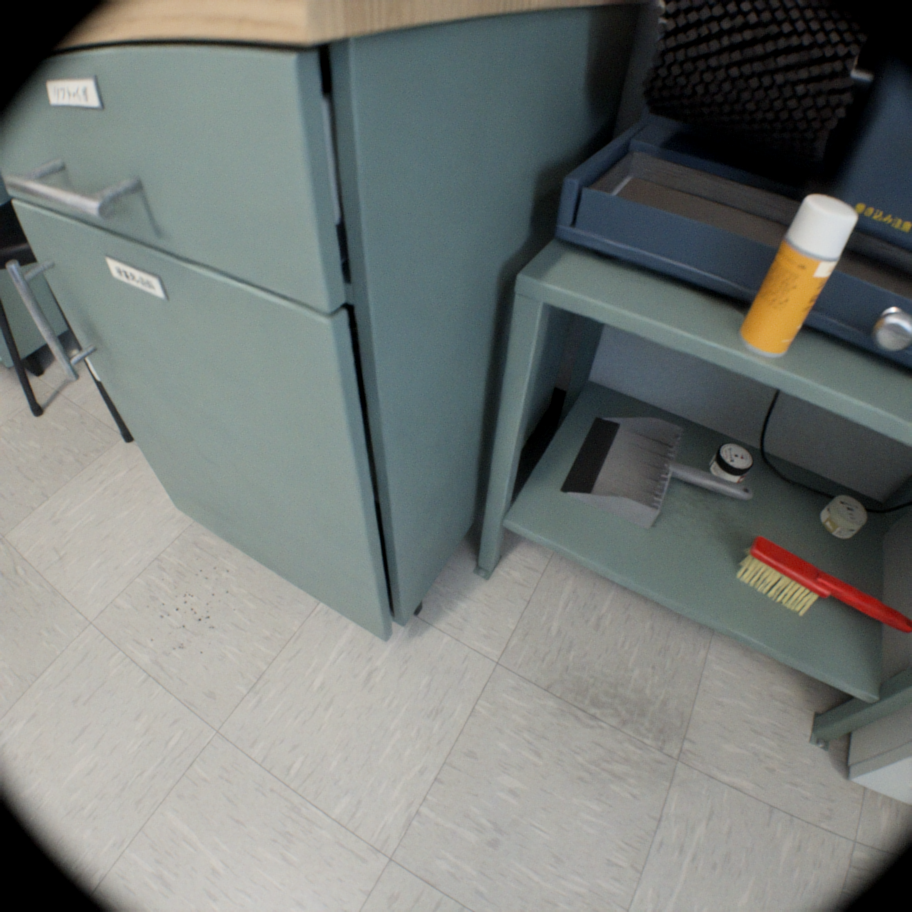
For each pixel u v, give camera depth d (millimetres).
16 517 913
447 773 702
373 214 309
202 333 411
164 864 587
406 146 308
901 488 813
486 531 830
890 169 394
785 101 405
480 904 597
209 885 579
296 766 692
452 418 586
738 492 775
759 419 918
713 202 561
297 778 681
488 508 783
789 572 685
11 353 968
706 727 761
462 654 819
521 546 959
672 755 732
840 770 716
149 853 593
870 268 492
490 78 358
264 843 623
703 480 792
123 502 959
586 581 920
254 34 208
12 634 764
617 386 1030
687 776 712
